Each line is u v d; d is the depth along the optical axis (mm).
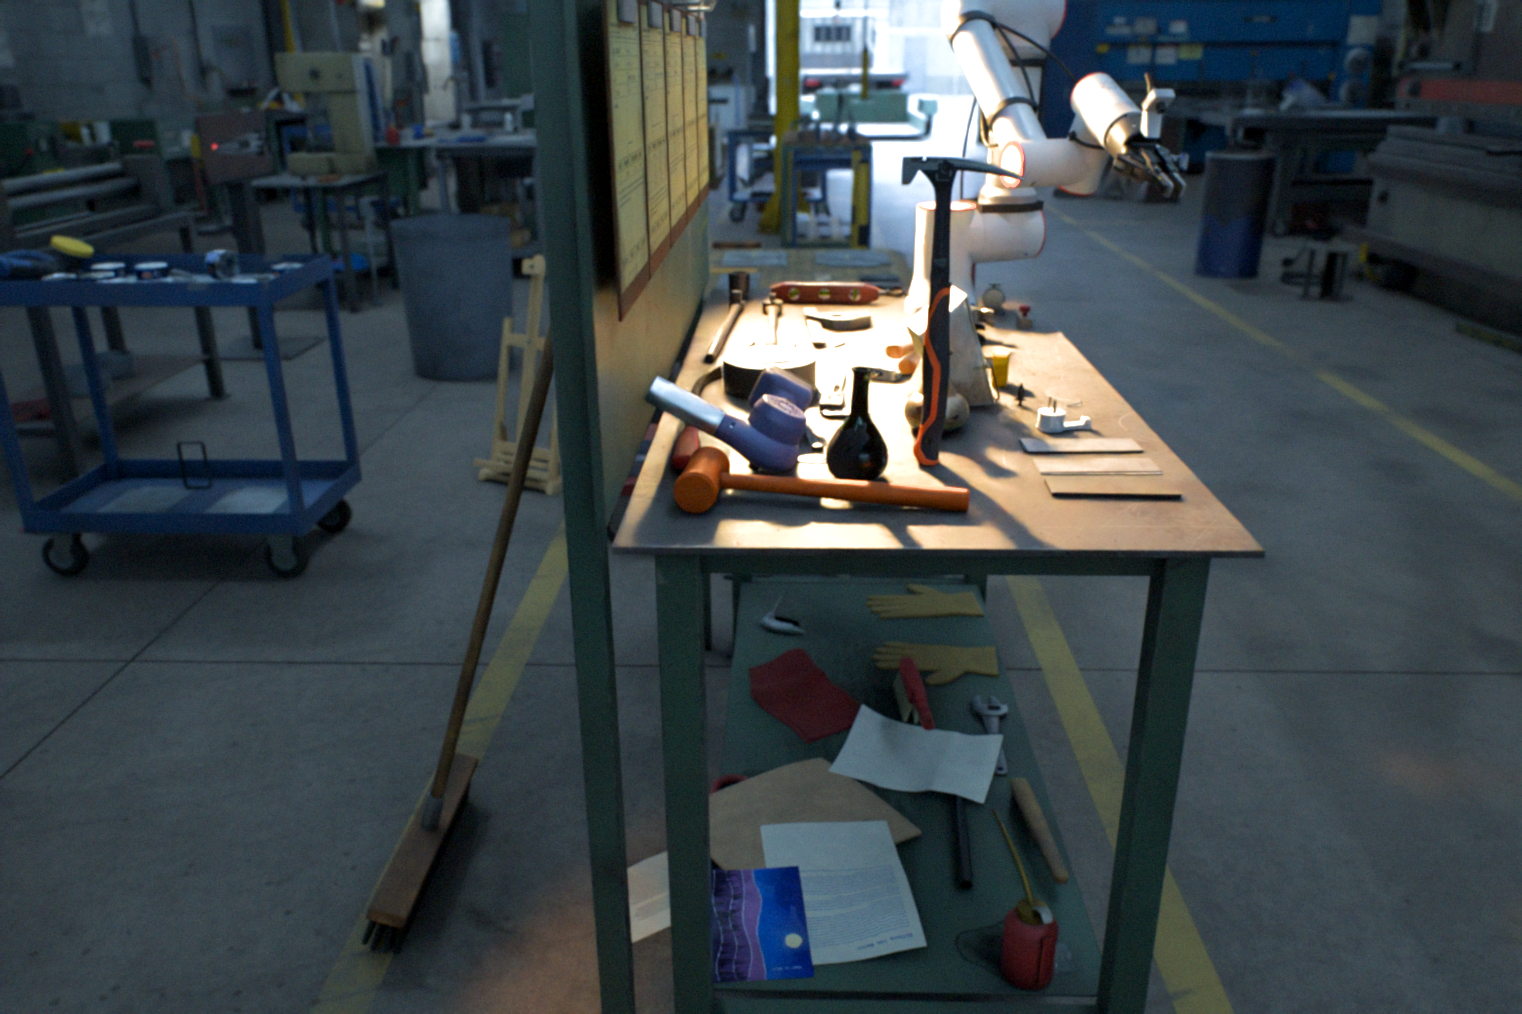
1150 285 7484
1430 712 2616
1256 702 2661
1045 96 14087
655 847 2185
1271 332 6199
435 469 4207
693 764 1394
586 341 1167
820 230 8239
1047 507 1349
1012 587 3243
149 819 2275
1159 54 13941
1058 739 2522
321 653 2907
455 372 5339
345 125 6904
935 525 1299
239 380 5394
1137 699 1385
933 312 1421
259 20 13130
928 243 2301
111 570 3389
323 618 3089
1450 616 3062
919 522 1308
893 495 1332
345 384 3518
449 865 2140
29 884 2097
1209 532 1275
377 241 8131
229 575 3351
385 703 2679
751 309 2419
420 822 2081
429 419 4792
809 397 1599
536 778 2397
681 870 1452
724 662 2852
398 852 1997
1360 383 5230
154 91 11005
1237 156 7403
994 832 1902
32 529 3249
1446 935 1955
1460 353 5742
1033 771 2063
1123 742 2509
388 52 14004
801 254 4961
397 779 2396
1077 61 13932
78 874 2122
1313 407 4879
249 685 2760
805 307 2435
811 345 2114
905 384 1858
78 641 2975
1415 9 7156
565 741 2526
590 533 1277
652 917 2005
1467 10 6679
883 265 4688
